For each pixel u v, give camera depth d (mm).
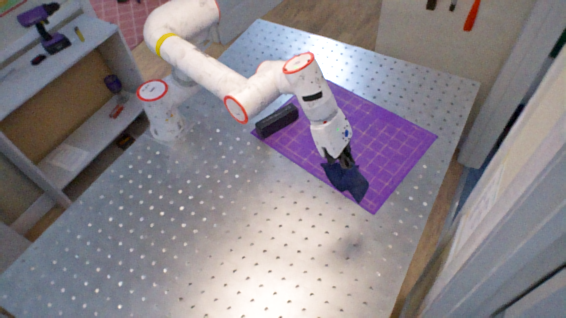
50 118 2215
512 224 699
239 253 1255
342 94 1661
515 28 1839
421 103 1606
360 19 3489
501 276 819
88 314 1166
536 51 1742
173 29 1056
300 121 1582
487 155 2377
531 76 1837
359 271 1196
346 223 1297
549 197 610
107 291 1205
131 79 2417
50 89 2151
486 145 2276
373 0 3657
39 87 1804
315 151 1484
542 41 1698
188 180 1442
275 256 1241
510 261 764
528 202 640
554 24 1625
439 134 1502
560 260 707
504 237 738
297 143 1513
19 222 2301
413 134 1506
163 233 1314
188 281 1209
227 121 1609
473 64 2080
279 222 1313
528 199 635
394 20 2118
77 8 2141
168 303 1171
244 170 1453
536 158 609
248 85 878
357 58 1802
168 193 1411
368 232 1272
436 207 2309
